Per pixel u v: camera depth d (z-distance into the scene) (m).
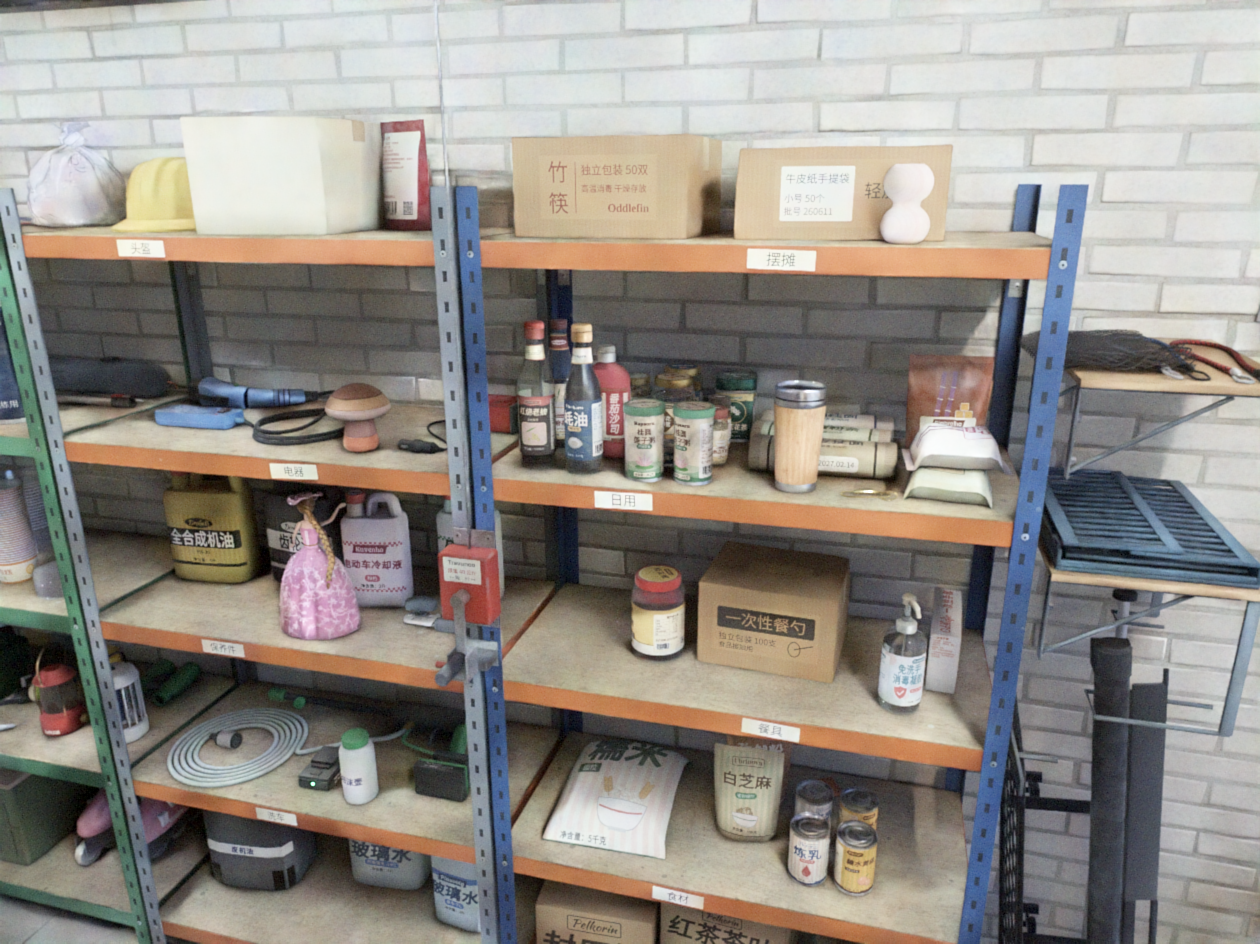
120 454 1.785
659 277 1.860
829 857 1.813
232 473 1.726
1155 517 1.459
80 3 0.829
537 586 2.093
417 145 1.693
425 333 2.039
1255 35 1.480
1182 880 1.949
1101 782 1.482
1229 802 1.868
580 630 1.887
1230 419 1.660
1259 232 1.560
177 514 2.076
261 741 2.198
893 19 1.613
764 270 1.350
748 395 1.758
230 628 1.901
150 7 1.982
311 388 2.165
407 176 1.711
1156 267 1.617
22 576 2.122
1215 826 1.892
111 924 2.321
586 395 1.536
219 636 1.867
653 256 1.388
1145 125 1.558
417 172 1.703
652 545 2.046
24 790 2.323
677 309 1.872
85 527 2.465
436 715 2.194
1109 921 1.548
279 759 2.118
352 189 1.697
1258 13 1.470
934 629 1.641
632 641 1.780
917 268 1.292
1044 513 1.527
